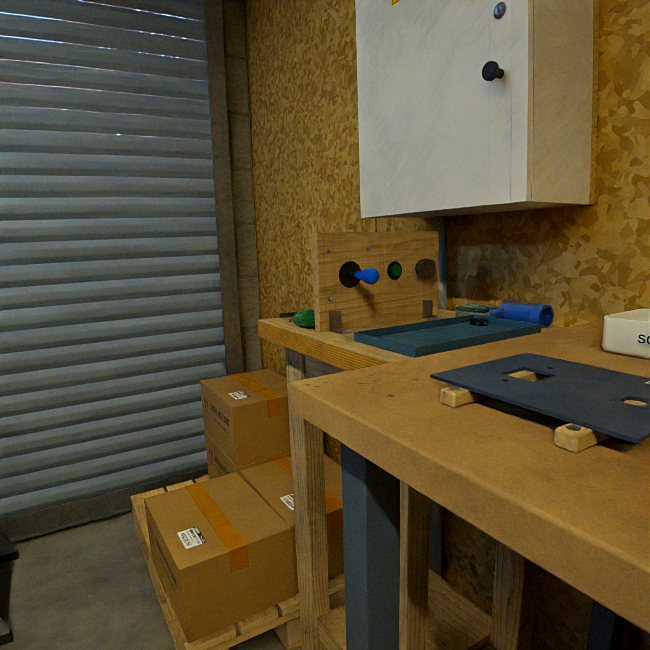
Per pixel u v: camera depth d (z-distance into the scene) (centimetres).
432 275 87.6
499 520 23.7
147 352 180.4
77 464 172.8
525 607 85.6
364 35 92.9
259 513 120.5
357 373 46.1
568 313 82.2
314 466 94.0
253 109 188.3
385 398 38.5
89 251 164.6
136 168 168.7
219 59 176.4
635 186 69.7
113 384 175.4
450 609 100.3
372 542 41.7
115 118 162.9
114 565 151.4
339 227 143.6
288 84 160.5
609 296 75.5
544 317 78.1
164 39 167.2
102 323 171.1
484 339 65.6
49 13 147.7
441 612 99.6
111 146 163.4
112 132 163.6
